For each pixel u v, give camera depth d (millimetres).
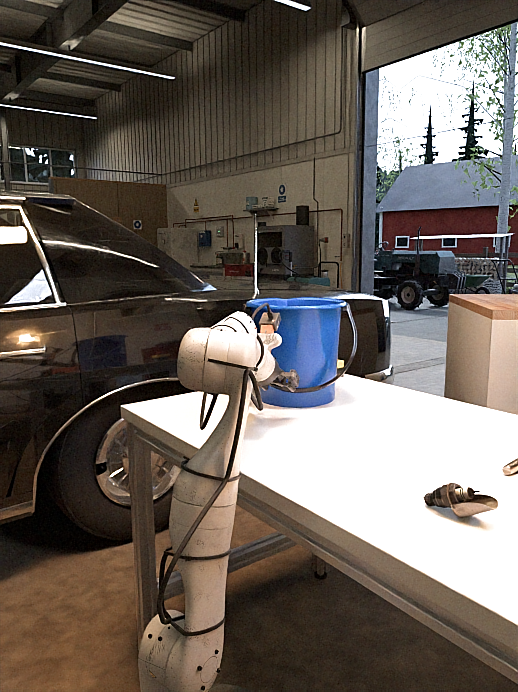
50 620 1761
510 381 2148
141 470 1474
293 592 1895
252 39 8928
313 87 7940
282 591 1901
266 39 8658
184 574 745
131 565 2066
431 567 711
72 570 2037
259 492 983
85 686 1492
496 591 660
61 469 2003
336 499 908
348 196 7641
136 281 2149
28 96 13230
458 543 769
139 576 1525
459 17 5996
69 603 1845
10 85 11620
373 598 1859
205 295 2286
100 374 1936
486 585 672
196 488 745
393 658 1585
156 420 1339
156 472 2264
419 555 740
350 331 2715
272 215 8918
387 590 770
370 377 2836
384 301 2907
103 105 13786
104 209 10931
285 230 7837
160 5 8729
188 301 2170
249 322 1077
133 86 12394
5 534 2301
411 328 8164
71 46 8862
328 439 1195
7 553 2155
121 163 13288
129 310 2013
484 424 1288
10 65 11417
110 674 1534
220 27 9545
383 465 1049
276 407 1441
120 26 9435
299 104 8233
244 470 1031
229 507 762
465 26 5953
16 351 1730
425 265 10522
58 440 2004
